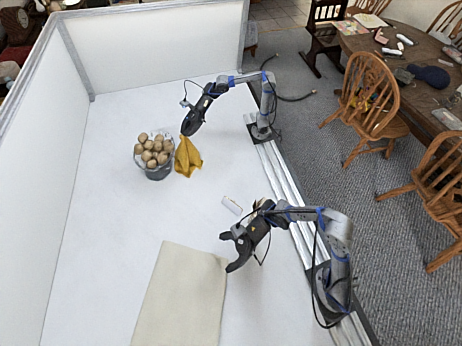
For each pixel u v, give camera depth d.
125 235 1.037
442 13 2.606
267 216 0.909
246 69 2.973
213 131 1.440
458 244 1.468
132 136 1.387
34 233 0.850
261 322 0.877
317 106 2.579
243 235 0.894
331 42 2.722
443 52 2.233
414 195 1.947
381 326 1.412
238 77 1.131
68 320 0.864
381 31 2.461
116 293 0.912
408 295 1.515
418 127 2.445
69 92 1.263
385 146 2.257
